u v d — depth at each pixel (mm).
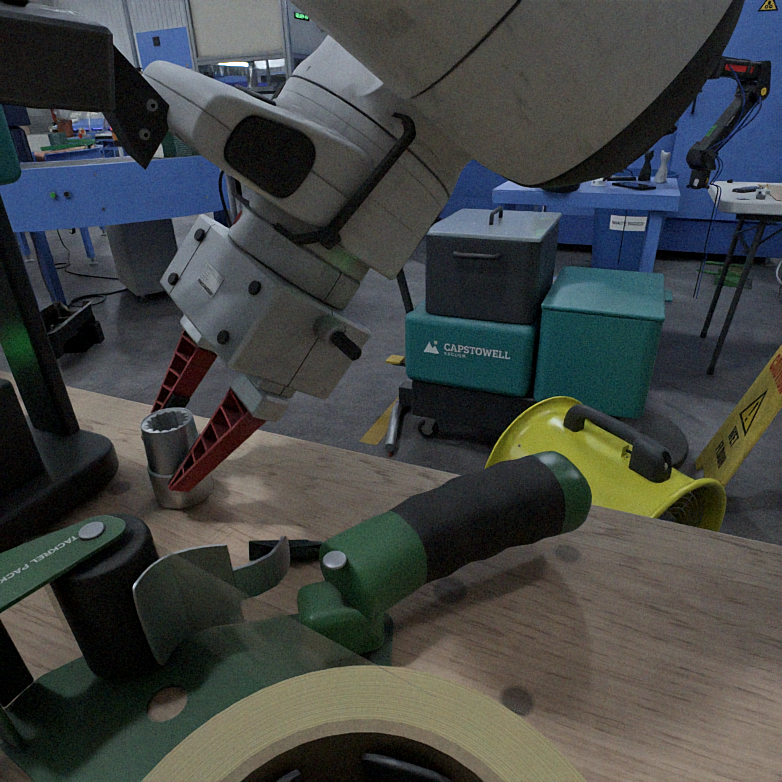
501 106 149
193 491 281
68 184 2553
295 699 136
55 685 193
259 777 123
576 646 204
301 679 141
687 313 3040
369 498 286
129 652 187
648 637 206
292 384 249
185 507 283
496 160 172
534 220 1674
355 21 141
